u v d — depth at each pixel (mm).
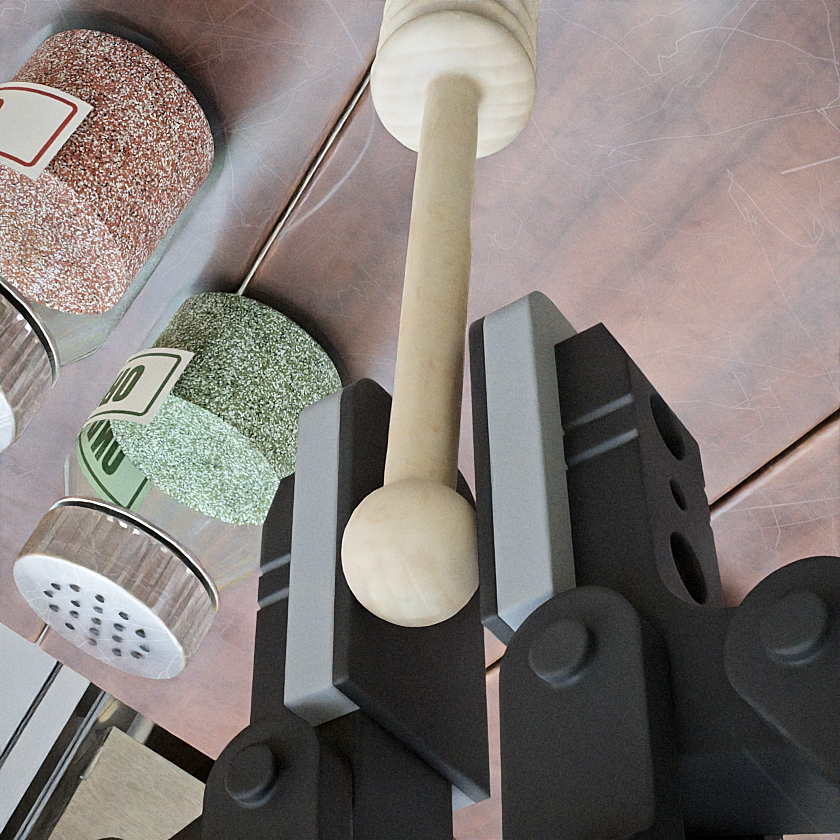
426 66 203
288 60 400
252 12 393
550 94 373
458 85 202
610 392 147
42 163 385
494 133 209
